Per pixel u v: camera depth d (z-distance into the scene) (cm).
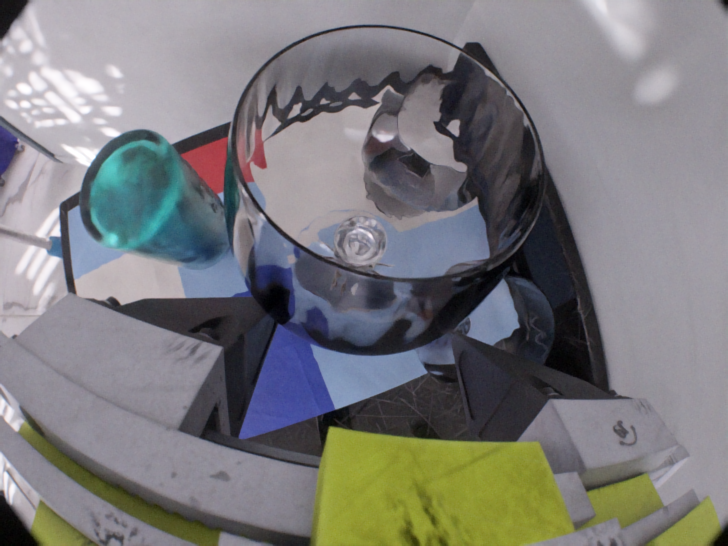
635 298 20.2
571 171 23.4
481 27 25.3
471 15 25.6
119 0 22.6
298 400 27.7
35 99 43.1
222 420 5.6
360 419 28.5
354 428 28.3
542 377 8.1
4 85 29.0
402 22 29.4
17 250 89.0
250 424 26.6
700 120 10.4
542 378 8.0
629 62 13.5
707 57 7.5
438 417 29.8
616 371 23.7
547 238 26.5
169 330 5.5
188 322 6.3
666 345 17.5
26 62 26.1
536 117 24.7
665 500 15.9
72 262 24.5
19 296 87.4
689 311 15.0
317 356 28.5
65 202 24.9
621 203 19.3
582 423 5.4
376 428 28.7
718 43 5.9
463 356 11.4
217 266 27.7
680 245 15.0
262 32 33.3
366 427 28.5
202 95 49.8
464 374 10.8
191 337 5.5
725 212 10.7
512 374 8.0
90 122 61.5
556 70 20.0
